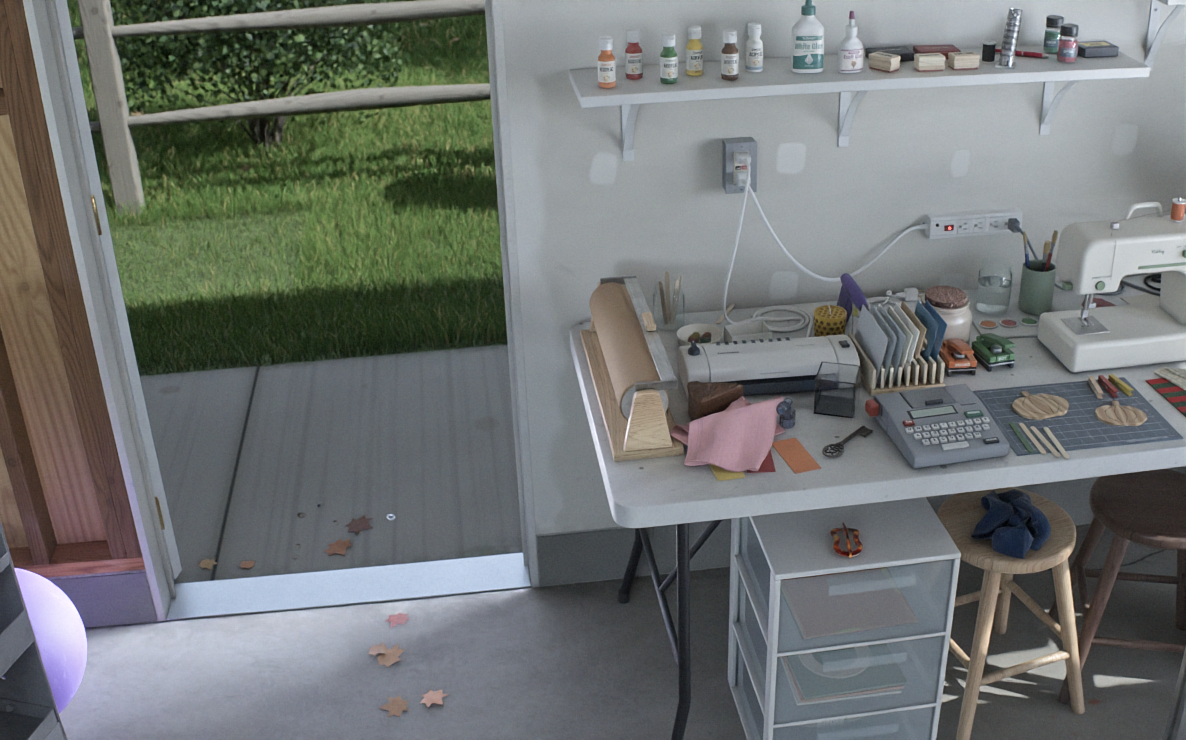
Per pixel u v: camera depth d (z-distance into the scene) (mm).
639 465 2390
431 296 4851
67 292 2786
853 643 2473
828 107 2824
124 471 2996
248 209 5752
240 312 4842
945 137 2889
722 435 2393
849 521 2517
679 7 2686
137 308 4911
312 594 3273
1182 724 2427
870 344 2633
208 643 3112
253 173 6124
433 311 4652
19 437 2956
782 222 2930
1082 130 2922
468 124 6808
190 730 2838
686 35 2714
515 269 2899
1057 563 2576
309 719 2866
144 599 3154
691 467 2377
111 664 3045
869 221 2956
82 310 2809
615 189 2846
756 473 2351
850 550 2404
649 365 2447
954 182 2940
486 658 3042
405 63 7774
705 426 2423
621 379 2425
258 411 4152
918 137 2881
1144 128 2939
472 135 6576
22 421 2987
